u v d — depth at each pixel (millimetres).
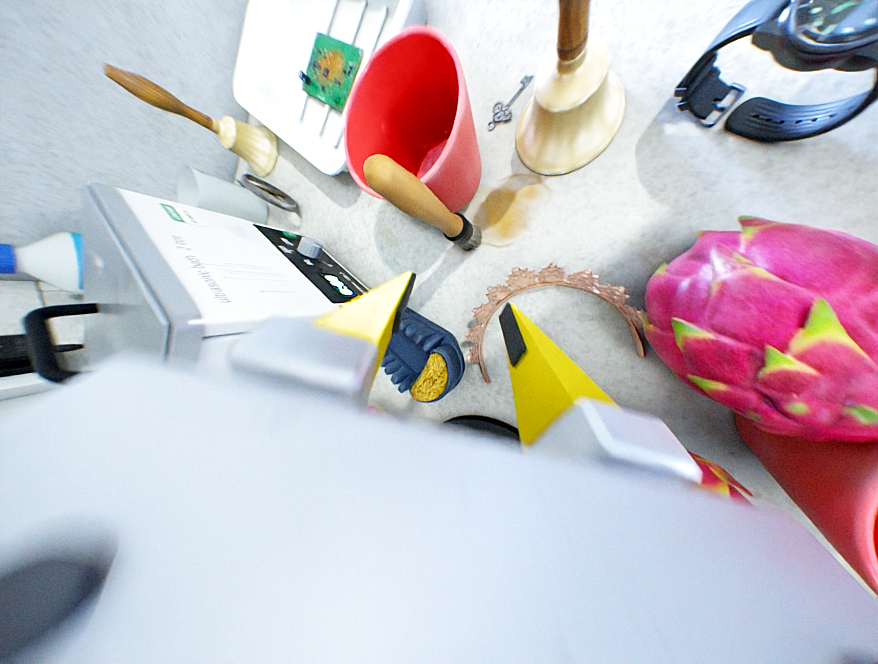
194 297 142
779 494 159
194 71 341
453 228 186
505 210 225
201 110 367
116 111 314
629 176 181
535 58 203
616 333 193
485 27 220
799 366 88
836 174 138
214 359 151
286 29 333
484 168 231
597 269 196
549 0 195
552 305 213
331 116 314
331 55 295
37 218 318
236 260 196
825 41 96
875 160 132
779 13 104
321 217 344
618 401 197
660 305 132
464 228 195
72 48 270
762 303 95
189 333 129
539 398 64
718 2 153
